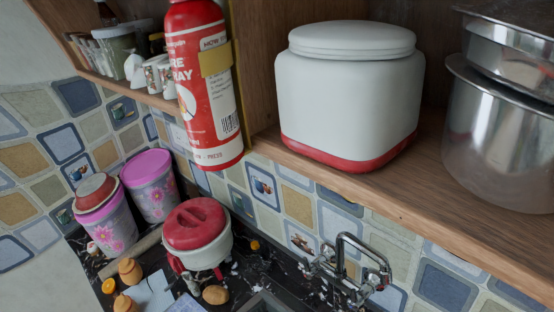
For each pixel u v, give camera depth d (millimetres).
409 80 294
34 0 754
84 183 1070
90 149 1081
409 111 327
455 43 384
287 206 942
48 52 819
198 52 252
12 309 1050
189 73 265
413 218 300
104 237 1127
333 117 291
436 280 722
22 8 759
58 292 1199
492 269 273
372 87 260
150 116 1274
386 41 247
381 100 275
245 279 1194
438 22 376
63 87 881
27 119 847
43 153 921
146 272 1197
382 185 324
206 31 242
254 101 366
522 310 604
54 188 1009
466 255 284
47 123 892
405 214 303
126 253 1202
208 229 1038
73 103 930
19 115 829
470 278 648
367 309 975
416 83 310
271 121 406
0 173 854
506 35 195
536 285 250
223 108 312
